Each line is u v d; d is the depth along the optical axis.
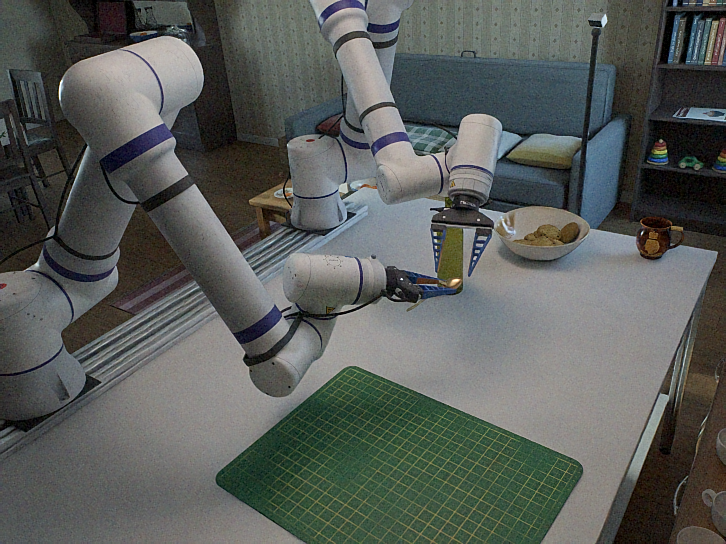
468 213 1.460
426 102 4.471
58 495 1.307
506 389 1.493
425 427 1.397
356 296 1.307
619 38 3.875
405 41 4.664
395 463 1.313
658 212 3.904
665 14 3.458
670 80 3.802
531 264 1.995
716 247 3.663
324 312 1.312
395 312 1.809
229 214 4.545
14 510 1.282
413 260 2.069
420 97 4.481
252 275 1.206
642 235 1.945
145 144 1.083
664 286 1.835
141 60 1.129
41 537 1.220
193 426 1.455
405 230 2.266
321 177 2.139
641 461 2.031
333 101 4.722
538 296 1.832
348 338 1.713
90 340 3.260
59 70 7.001
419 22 4.540
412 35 4.613
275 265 2.019
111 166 1.094
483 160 1.462
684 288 1.819
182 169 1.146
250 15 5.351
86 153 1.305
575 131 3.986
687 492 1.562
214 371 1.627
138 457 1.383
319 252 2.163
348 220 2.303
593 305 1.774
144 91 1.108
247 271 1.197
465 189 1.449
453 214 1.472
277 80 5.493
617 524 1.836
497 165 3.803
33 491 1.321
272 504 1.243
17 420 1.442
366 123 1.599
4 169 4.278
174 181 1.122
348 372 1.582
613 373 1.518
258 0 5.238
